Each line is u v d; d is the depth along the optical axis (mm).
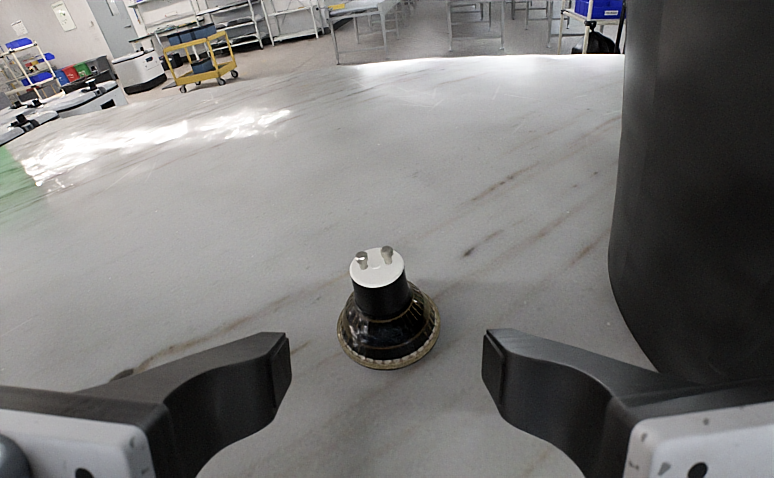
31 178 452
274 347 99
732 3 62
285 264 221
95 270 245
